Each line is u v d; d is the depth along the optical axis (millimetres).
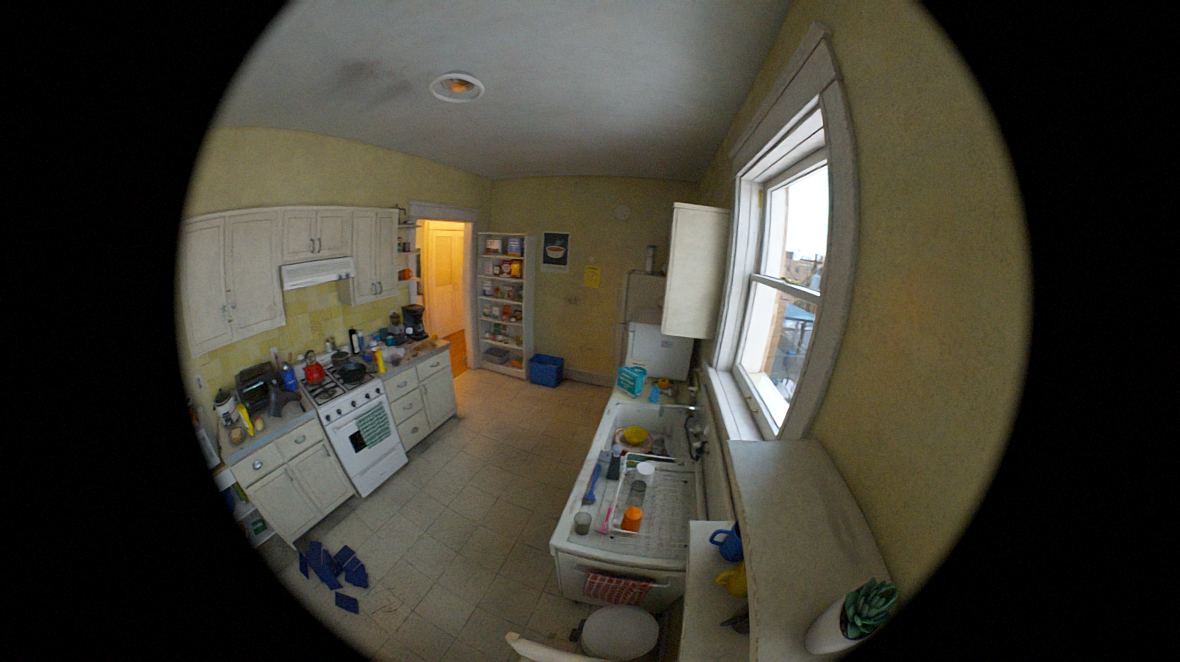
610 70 969
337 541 532
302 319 1091
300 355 1029
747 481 307
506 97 1215
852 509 181
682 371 1946
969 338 77
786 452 355
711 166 2093
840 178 367
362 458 1125
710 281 1472
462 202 2922
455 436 2152
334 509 755
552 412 2855
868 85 202
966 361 76
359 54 443
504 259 3553
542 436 2421
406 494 1296
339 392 1113
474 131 1677
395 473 1446
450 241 4436
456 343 4361
